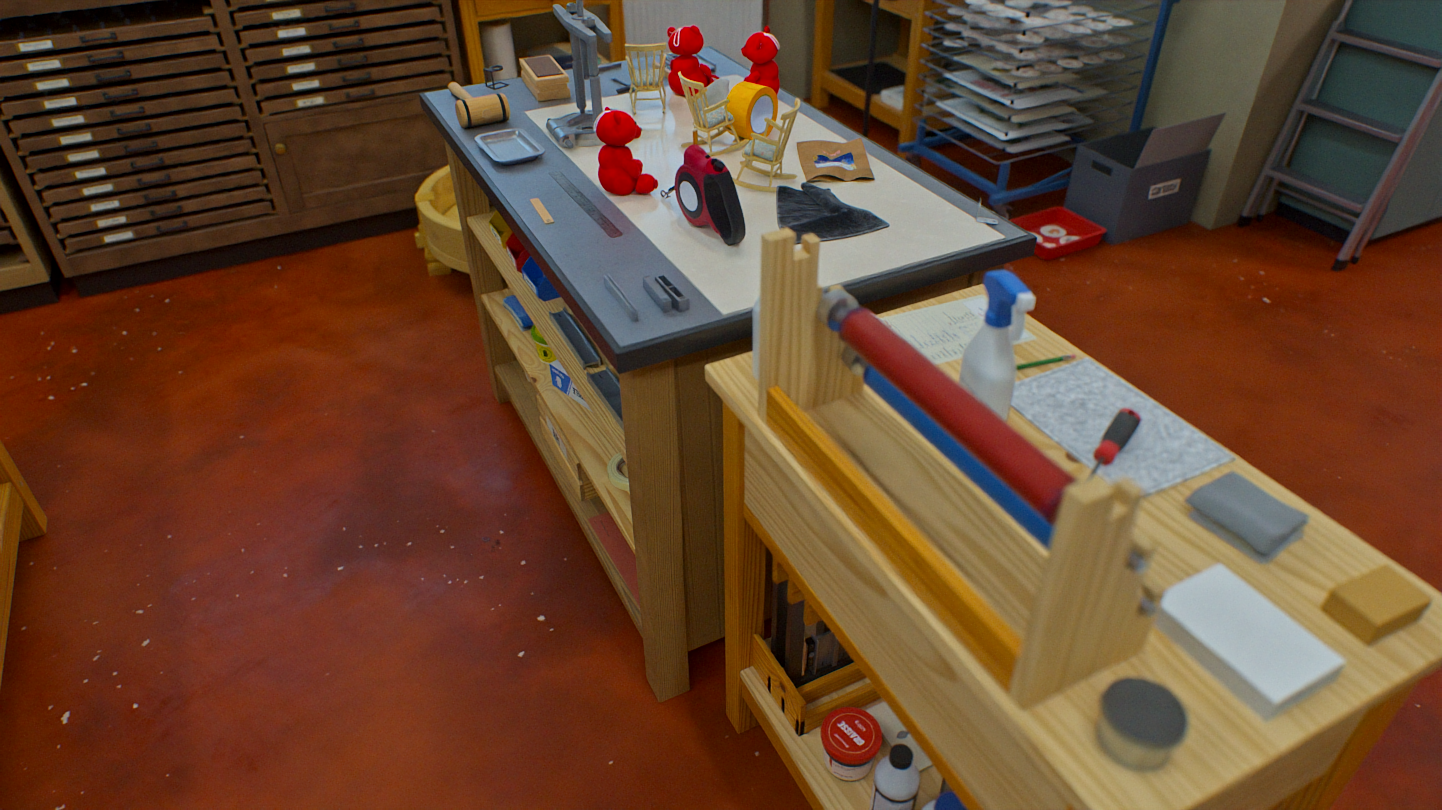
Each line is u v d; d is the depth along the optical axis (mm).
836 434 1291
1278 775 1063
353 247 3612
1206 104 3518
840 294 1213
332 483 2523
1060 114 3936
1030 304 1115
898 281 1572
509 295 2574
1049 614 853
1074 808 882
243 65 3139
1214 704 941
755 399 1357
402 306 3256
